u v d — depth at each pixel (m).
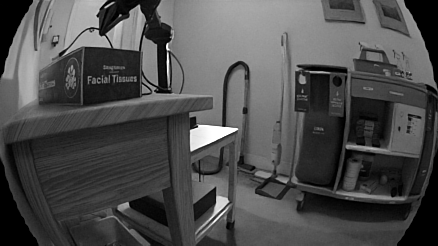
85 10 1.613
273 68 1.797
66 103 0.216
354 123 1.301
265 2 1.715
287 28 1.639
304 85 1.073
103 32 0.332
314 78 1.100
